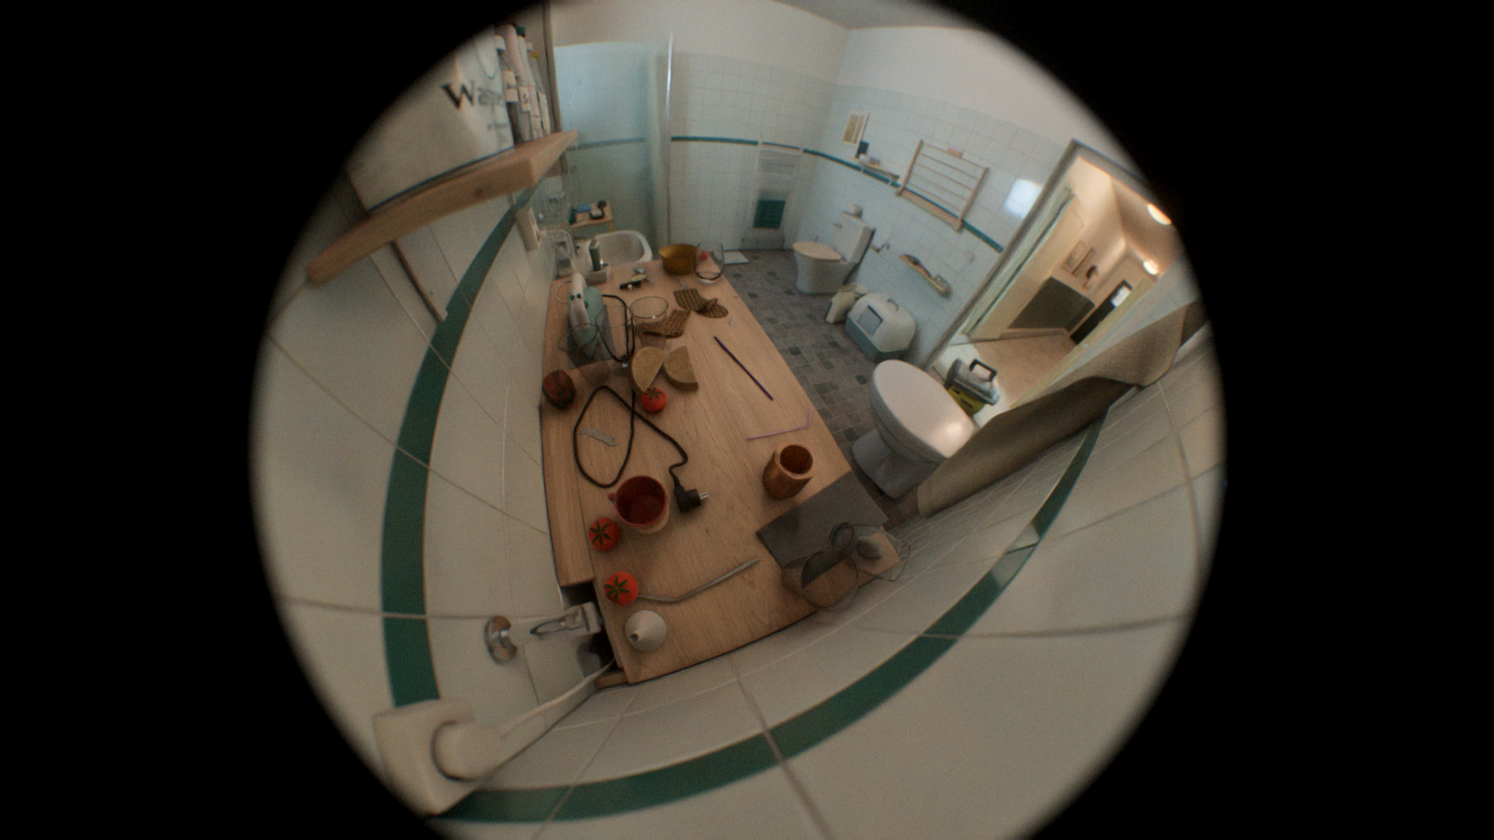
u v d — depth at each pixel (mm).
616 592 402
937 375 2271
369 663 72
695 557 487
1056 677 60
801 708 162
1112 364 322
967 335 2827
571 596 461
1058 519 198
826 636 310
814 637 328
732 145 1876
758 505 549
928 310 1887
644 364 632
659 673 382
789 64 1238
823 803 67
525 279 598
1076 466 284
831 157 1997
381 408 147
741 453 601
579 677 347
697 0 641
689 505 503
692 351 733
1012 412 685
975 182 1083
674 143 1719
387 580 116
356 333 115
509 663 218
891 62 932
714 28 879
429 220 97
